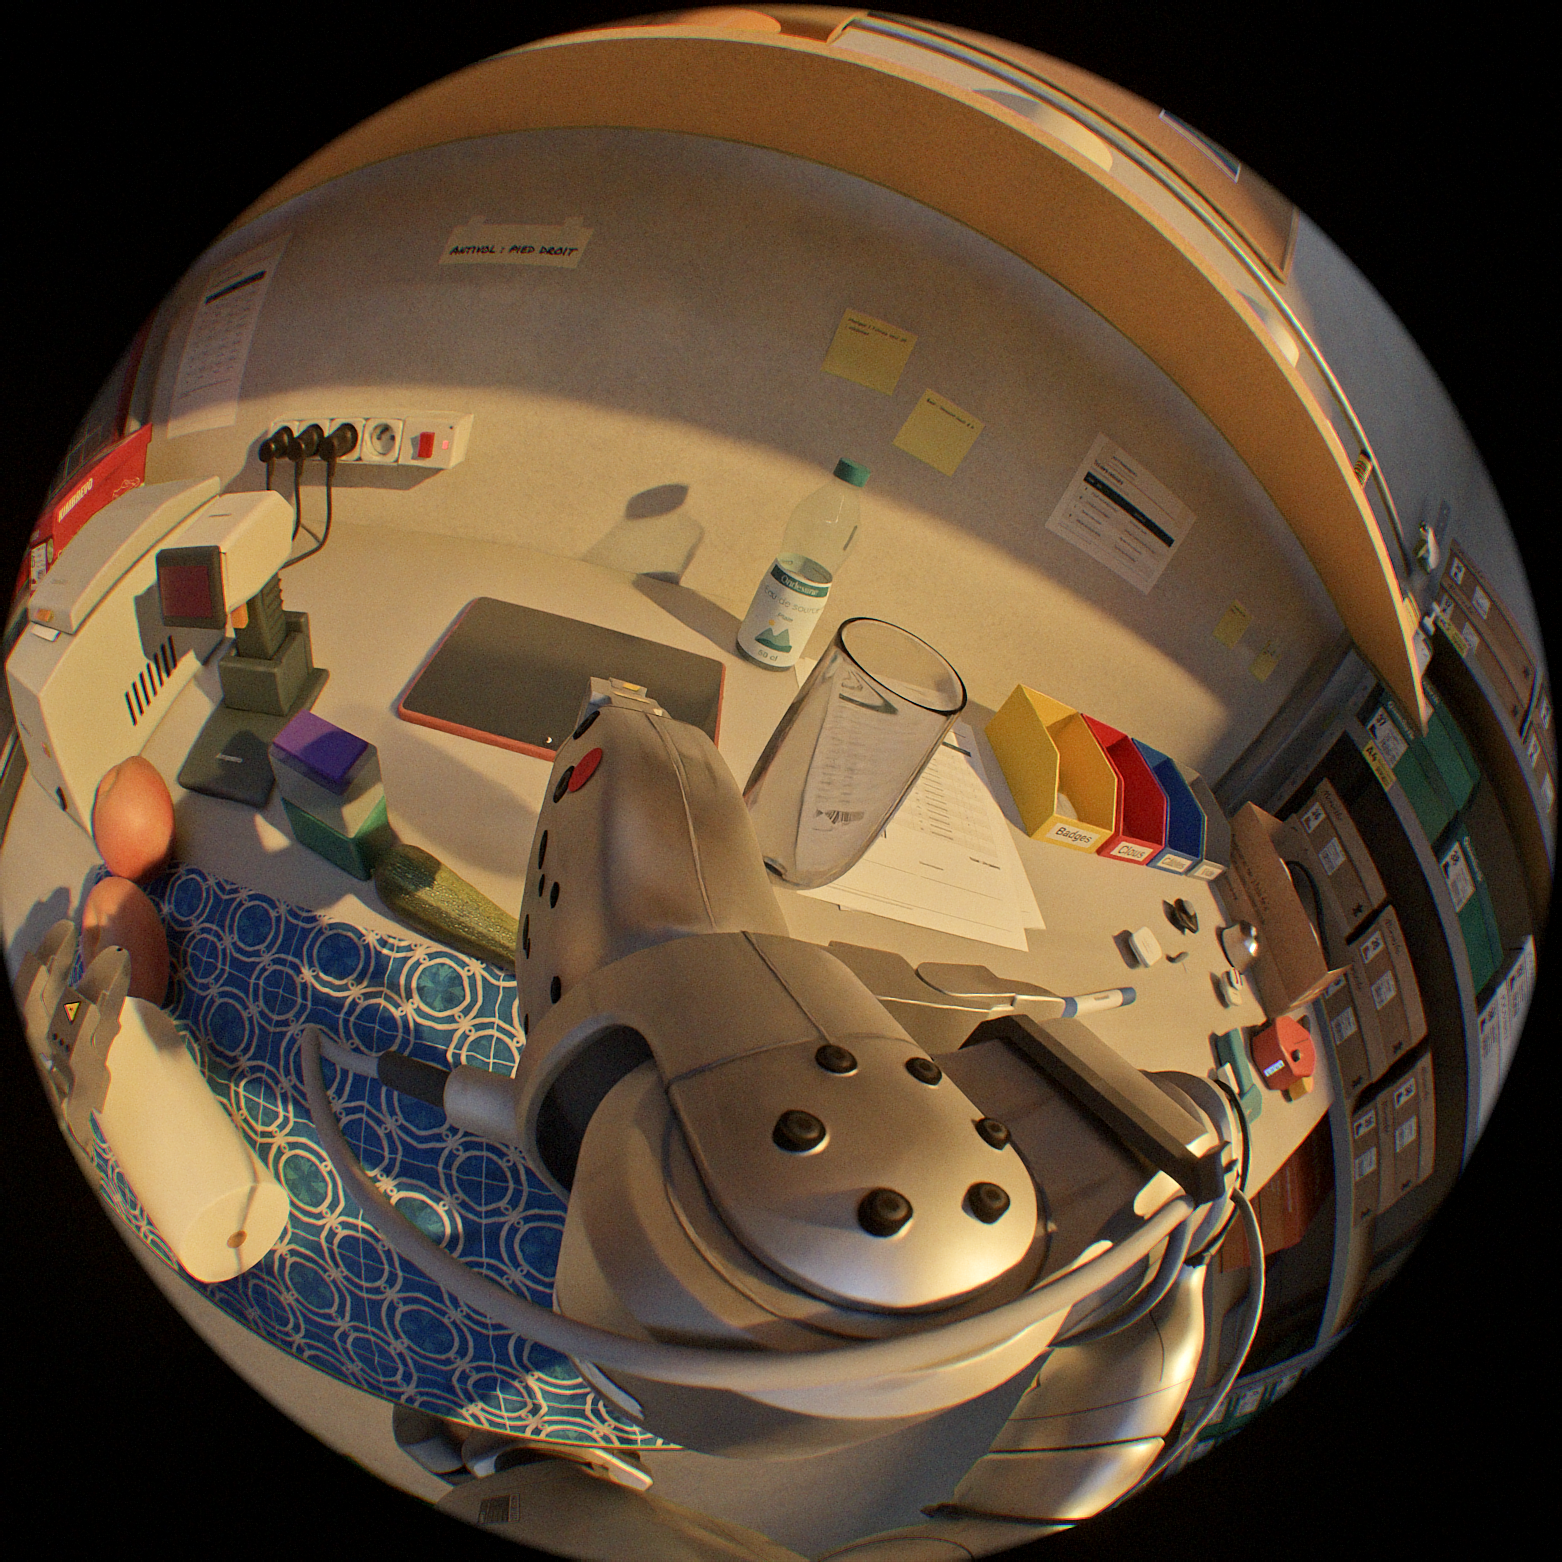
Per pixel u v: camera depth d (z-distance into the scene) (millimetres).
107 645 133
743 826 108
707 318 401
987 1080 70
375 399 384
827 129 159
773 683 554
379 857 275
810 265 361
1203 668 741
